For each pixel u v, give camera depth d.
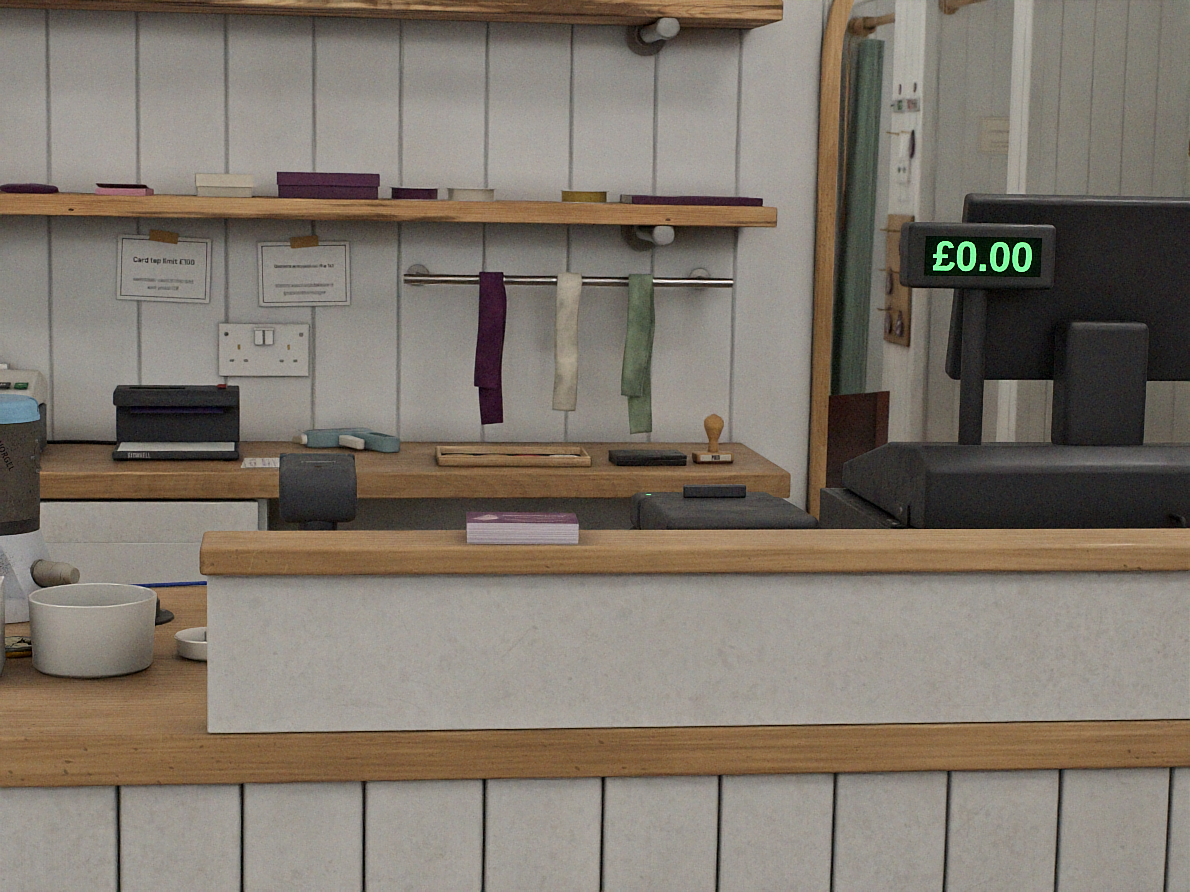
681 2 3.429
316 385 3.656
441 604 1.703
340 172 3.618
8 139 3.542
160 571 3.278
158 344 3.613
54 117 3.547
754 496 2.105
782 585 1.738
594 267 3.693
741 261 3.726
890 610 1.752
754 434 3.765
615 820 1.760
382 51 3.603
